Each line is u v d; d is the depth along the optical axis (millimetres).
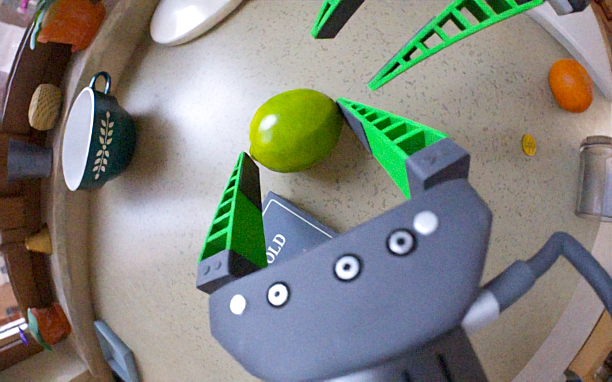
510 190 148
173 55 193
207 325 200
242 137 182
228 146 184
